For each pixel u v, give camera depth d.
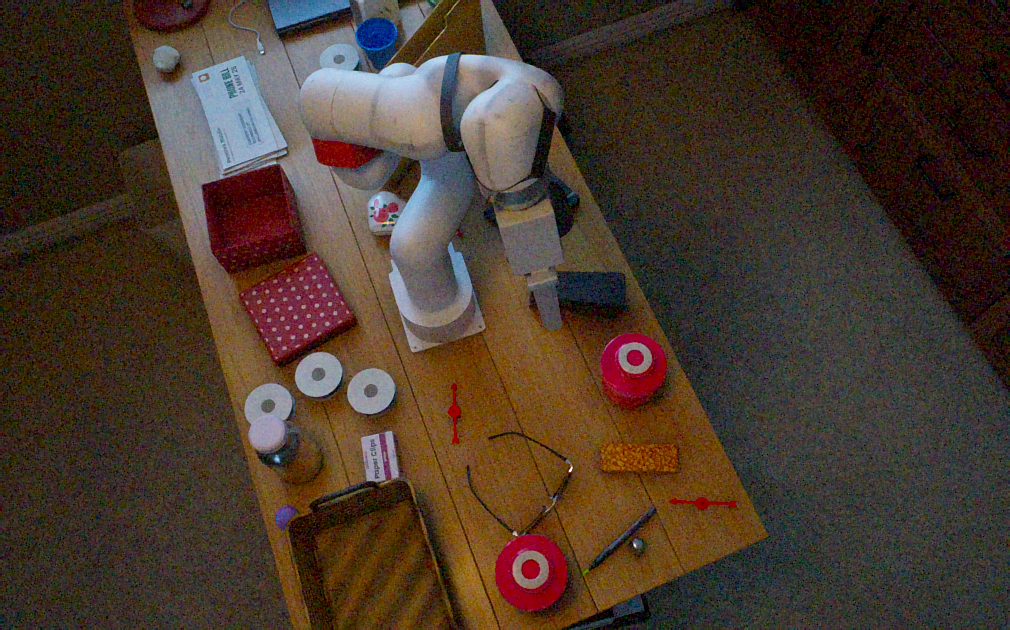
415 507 1.265
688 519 1.254
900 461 2.024
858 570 1.927
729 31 2.574
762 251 2.266
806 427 2.066
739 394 2.106
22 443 2.122
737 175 2.365
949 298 2.082
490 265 1.439
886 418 2.068
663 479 1.280
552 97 0.838
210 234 1.393
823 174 2.356
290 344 1.362
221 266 1.457
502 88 0.819
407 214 1.163
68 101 1.964
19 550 2.014
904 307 2.185
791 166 2.371
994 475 2.003
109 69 1.931
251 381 1.368
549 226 0.882
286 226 1.480
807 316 2.185
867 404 2.084
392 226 1.437
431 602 1.213
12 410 2.159
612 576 1.225
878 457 2.030
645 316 1.390
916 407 2.077
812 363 2.132
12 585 1.981
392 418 1.335
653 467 1.274
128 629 1.932
